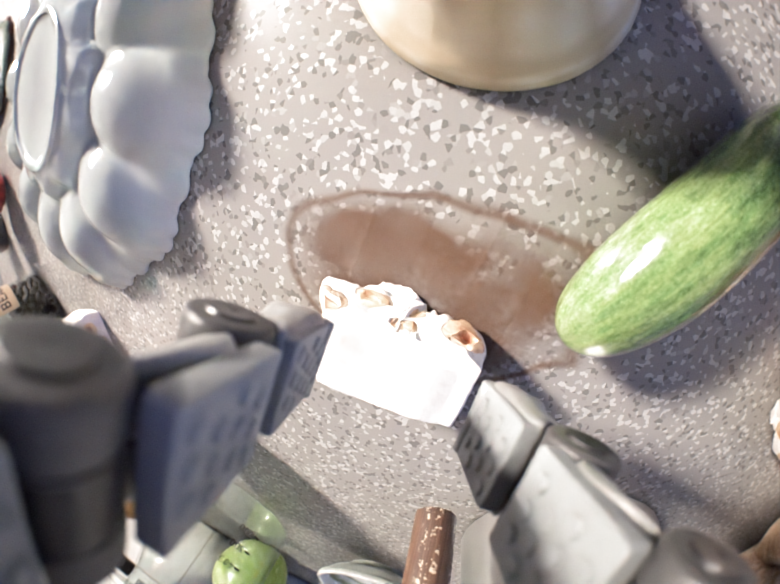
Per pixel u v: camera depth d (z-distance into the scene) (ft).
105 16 0.217
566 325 0.248
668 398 0.313
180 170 0.354
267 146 0.326
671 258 0.180
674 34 0.173
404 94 0.270
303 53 0.274
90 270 0.440
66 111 0.282
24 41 0.241
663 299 0.187
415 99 0.269
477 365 0.283
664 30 0.175
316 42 0.266
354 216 0.332
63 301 0.662
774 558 0.232
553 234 0.284
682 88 0.192
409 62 0.250
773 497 0.311
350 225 0.337
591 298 0.225
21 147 0.339
